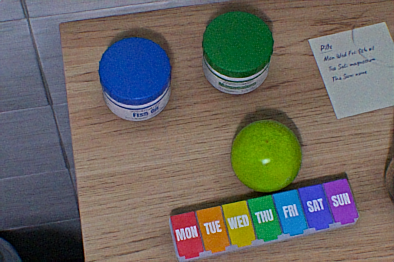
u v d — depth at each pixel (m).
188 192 0.949
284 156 0.897
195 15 1.039
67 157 1.350
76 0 1.004
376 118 0.986
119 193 0.948
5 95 1.162
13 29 1.034
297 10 1.043
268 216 0.911
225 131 0.978
